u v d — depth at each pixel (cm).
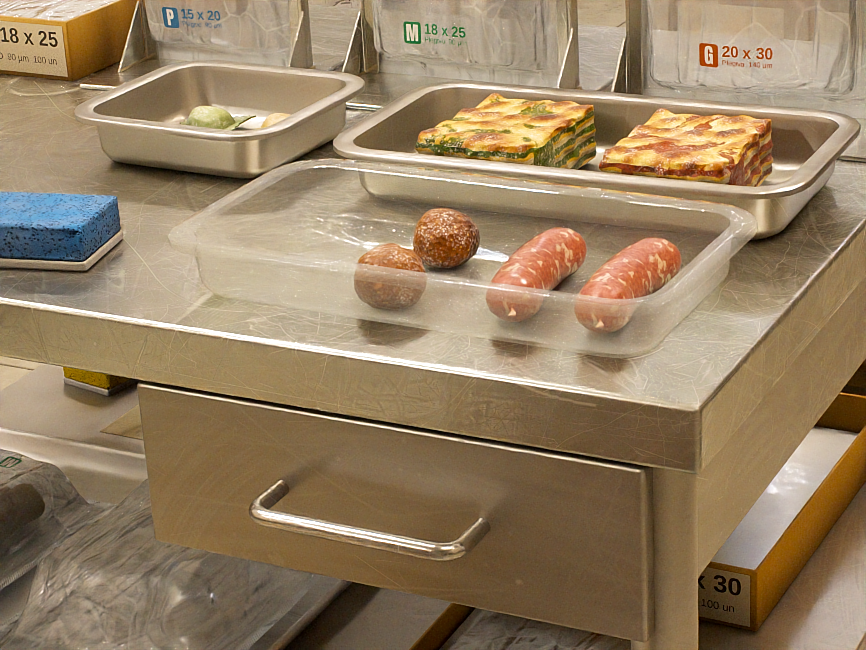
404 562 120.7
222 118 155.1
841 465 165.6
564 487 113.6
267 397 120.3
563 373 112.4
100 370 125.5
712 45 146.7
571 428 111.6
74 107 164.7
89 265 130.9
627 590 114.2
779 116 140.3
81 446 182.6
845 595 156.1
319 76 154.7
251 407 121.7
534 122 140.3
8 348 128.2
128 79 169.9
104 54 174.6
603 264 118.9
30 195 135.5
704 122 138.6
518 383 112.1
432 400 115.0
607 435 110.7
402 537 115.4
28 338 127.2
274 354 118.9
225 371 121.0
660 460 109.7
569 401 111.0
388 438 117.9
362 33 181.1
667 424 108.7
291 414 120.5
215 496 125.5
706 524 121.5
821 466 171.4
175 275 129.2
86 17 171.9
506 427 113.5
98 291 127.3
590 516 113.6
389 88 163.4
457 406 114.4
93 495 177.8
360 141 140.8
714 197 128.2
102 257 132.8
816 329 124.7
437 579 120.0
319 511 122.2
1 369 337.7
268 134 142.3
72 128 159.4
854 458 168.6
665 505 112.8
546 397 111.6
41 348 127.0
